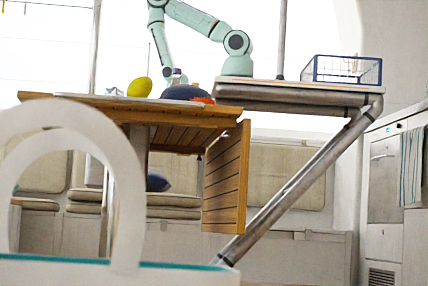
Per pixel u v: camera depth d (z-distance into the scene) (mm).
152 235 4205
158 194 4221
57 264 795
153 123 2813
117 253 797
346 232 4300
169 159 4749
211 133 3262
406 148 3567
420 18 4540
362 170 4423
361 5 4522
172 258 4205
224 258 3437
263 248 4253
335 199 4814
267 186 4779
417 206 3555
